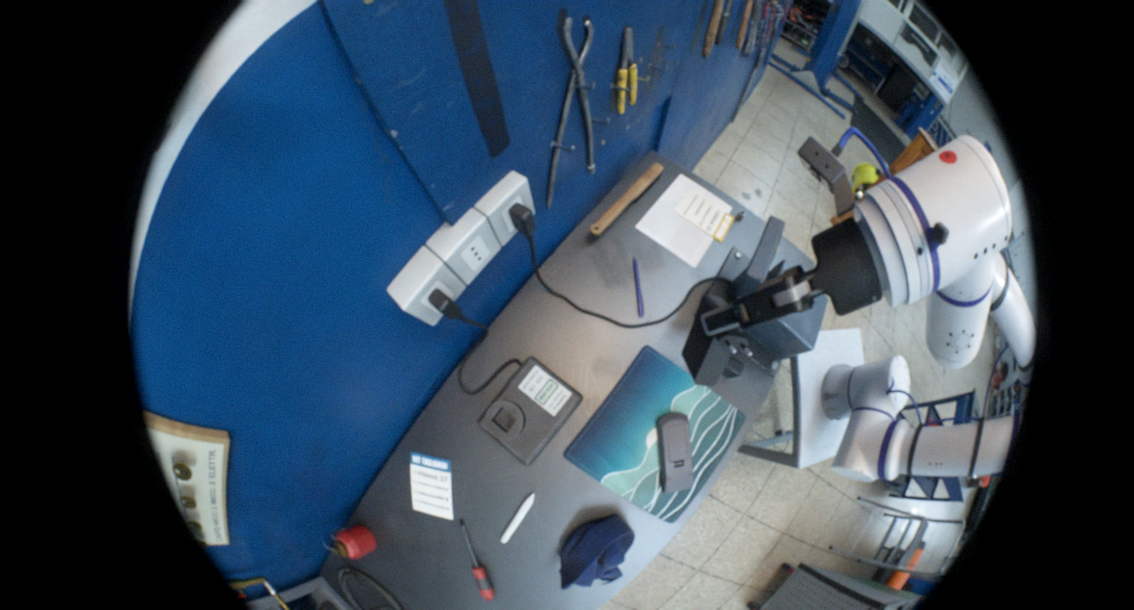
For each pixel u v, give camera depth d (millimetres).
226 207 73
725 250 633
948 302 92
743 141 1881
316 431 263
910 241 95
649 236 642
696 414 514
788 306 167
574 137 407
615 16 255
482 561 406
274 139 89
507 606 362
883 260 118
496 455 491
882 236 116
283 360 183
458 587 373
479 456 489
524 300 593
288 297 169
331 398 277
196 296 61
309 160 129
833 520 945
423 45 134
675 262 621
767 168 1787
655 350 557
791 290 164
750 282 412
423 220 290
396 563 377
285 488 205
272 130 83
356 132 154
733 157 1803
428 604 338
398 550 393
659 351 558
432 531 424
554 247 671
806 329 436
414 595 344
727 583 897
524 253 562
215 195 58
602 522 422
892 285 116
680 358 553
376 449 446
